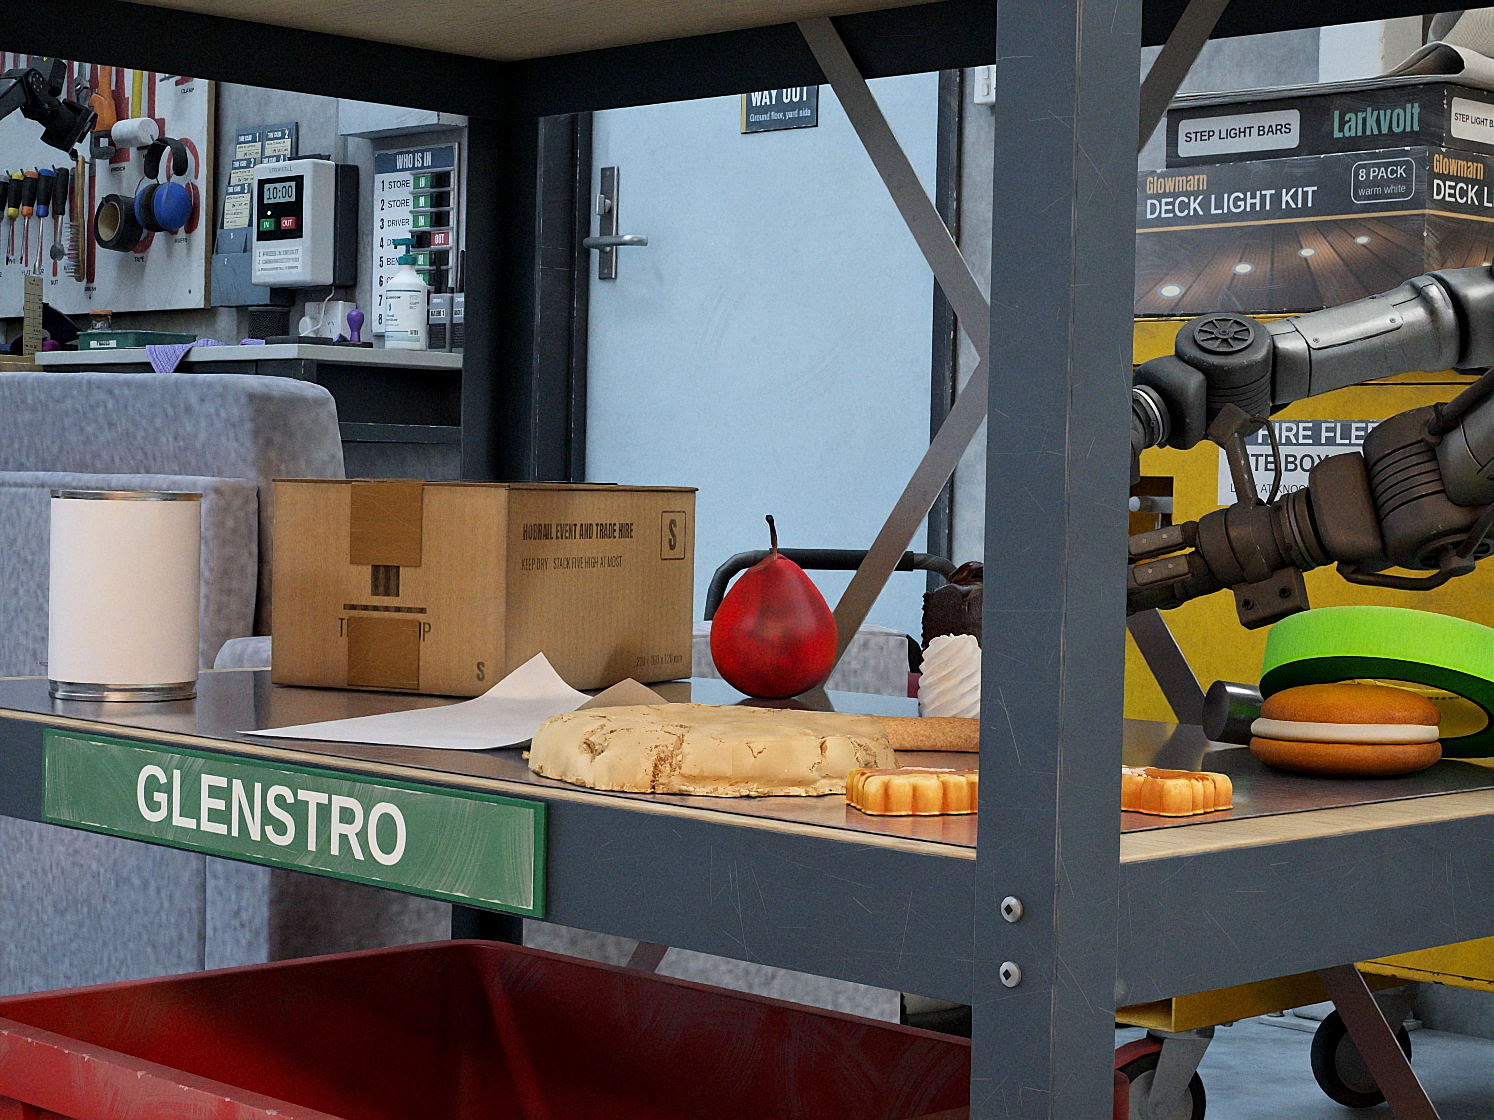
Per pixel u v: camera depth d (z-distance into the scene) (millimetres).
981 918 948
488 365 1901
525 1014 1777
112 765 1330
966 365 4252
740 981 2212
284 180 5301
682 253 4840
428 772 1175
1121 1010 2920
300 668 1596
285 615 1600
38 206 6006
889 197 4496
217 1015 1680
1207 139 2822
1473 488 1225
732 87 1746
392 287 4896
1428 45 2624
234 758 1259
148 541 1475
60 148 5678
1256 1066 3420
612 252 4956
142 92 5795
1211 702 1367
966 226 4251
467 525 1542
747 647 1577
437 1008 1799
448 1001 1805
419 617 1558
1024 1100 934
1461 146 2645
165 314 5802
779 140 4672
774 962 1020
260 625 2006
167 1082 1389
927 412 4440
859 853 990
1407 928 1084
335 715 1422
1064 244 921
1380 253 2645
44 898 2092
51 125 5641
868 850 987
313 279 5260
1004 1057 940
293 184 5280
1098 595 936
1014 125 936
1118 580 943
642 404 4913
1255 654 2740
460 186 5114
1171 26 1506
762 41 1727
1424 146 2608
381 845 1182
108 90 5819
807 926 1008
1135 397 1697
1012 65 937
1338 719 1207
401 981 1780
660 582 1688
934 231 1623
